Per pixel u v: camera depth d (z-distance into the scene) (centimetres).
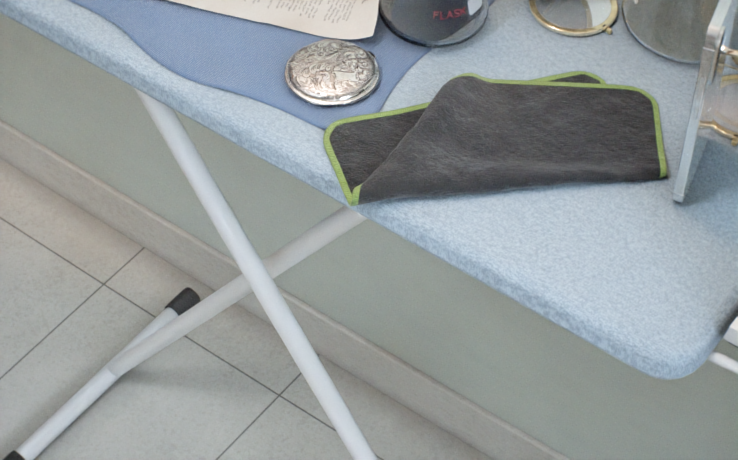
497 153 120.7
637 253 115.1
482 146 121.0
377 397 215.1
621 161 120.3
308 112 123.6
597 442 194.1
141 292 226.0
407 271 196.7
